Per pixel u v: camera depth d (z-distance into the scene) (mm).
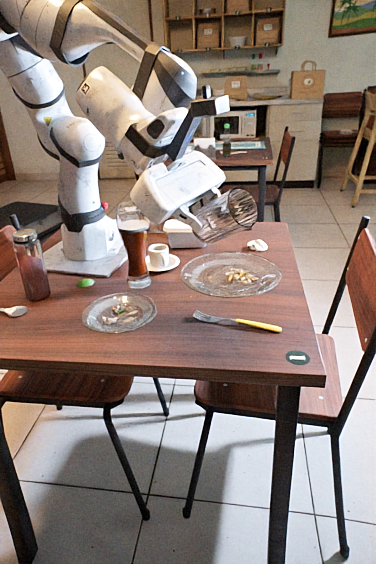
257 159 2389
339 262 2837
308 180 4467
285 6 4004
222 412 1115
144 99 735
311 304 2370
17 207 3203
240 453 1494
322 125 4672
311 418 1055
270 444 1522
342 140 4222
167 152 679
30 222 2844
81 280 1083
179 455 1499
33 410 1735
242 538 1231
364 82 4428
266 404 1083
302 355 788
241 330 871
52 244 1363
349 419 1609
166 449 1525
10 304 1020
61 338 879
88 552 1220
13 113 5154
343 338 2071
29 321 946
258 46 4178
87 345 851
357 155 4599
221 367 769
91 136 1027
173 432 1593
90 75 683
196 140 2451
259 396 1110
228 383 1160
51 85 1002
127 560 1195
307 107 4094
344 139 4223
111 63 4727
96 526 1284
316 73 3948
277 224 1426
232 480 1400
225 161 2412
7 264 1297
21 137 5273
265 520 1275
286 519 974
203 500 1341
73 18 737
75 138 1016
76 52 784
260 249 1228
